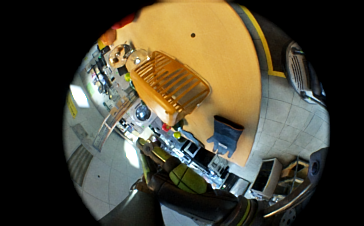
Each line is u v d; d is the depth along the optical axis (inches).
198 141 16.66
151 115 67.78
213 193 2.27
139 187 4.00
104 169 32.42
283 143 28.62
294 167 21.13
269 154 45.65
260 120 34.75
